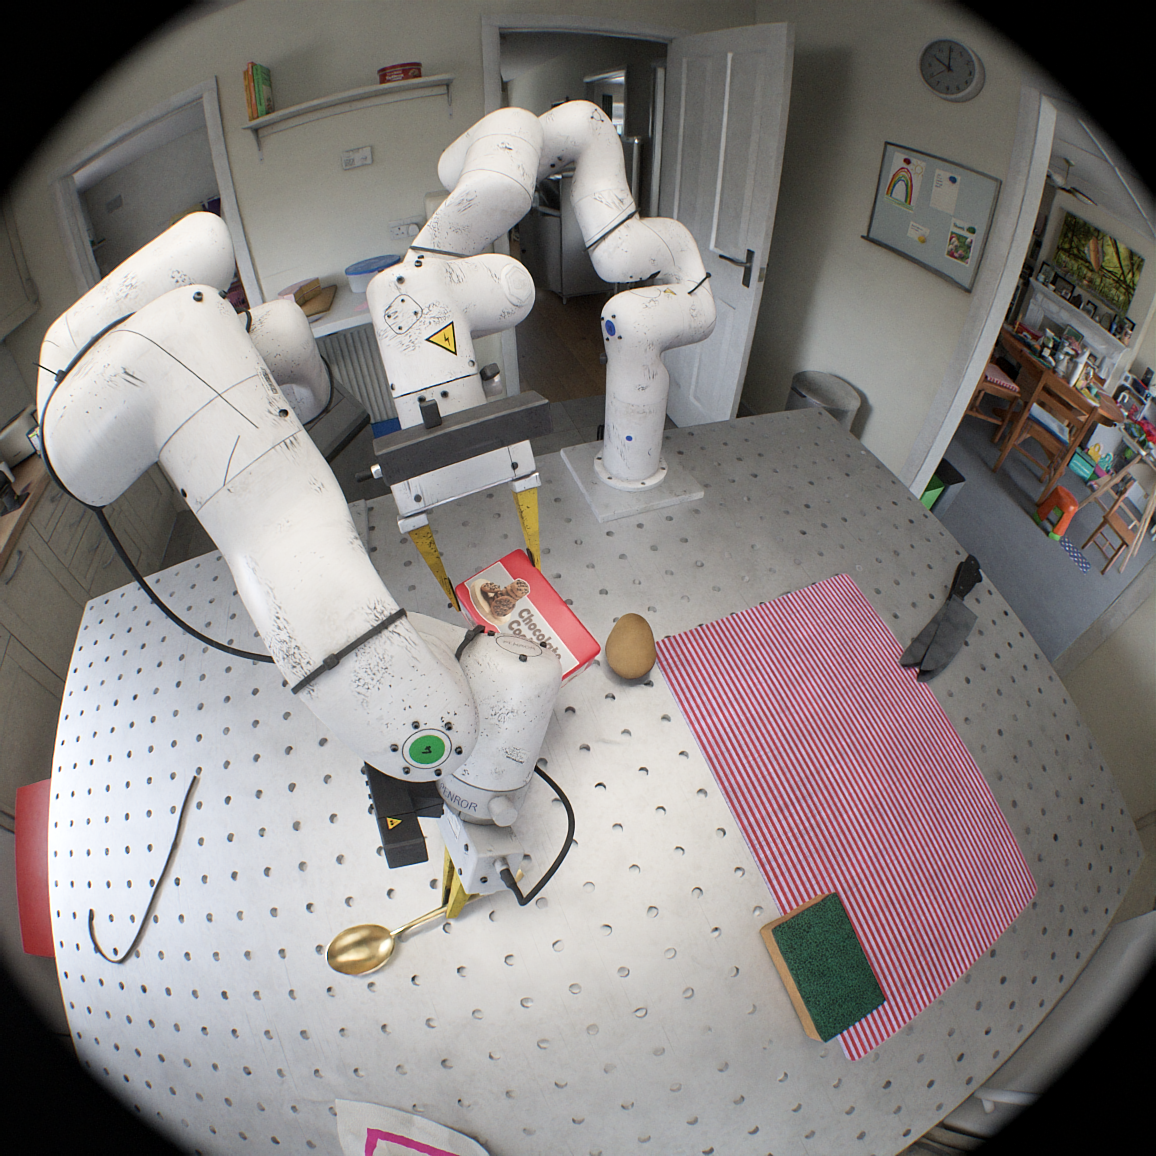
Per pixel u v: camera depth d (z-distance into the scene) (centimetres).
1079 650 93.9
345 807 48.7
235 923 37.7
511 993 36.8
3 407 102.4
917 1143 23.1
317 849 45.1
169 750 50.4
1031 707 53.2
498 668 32.4
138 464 19.5
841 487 83.5
